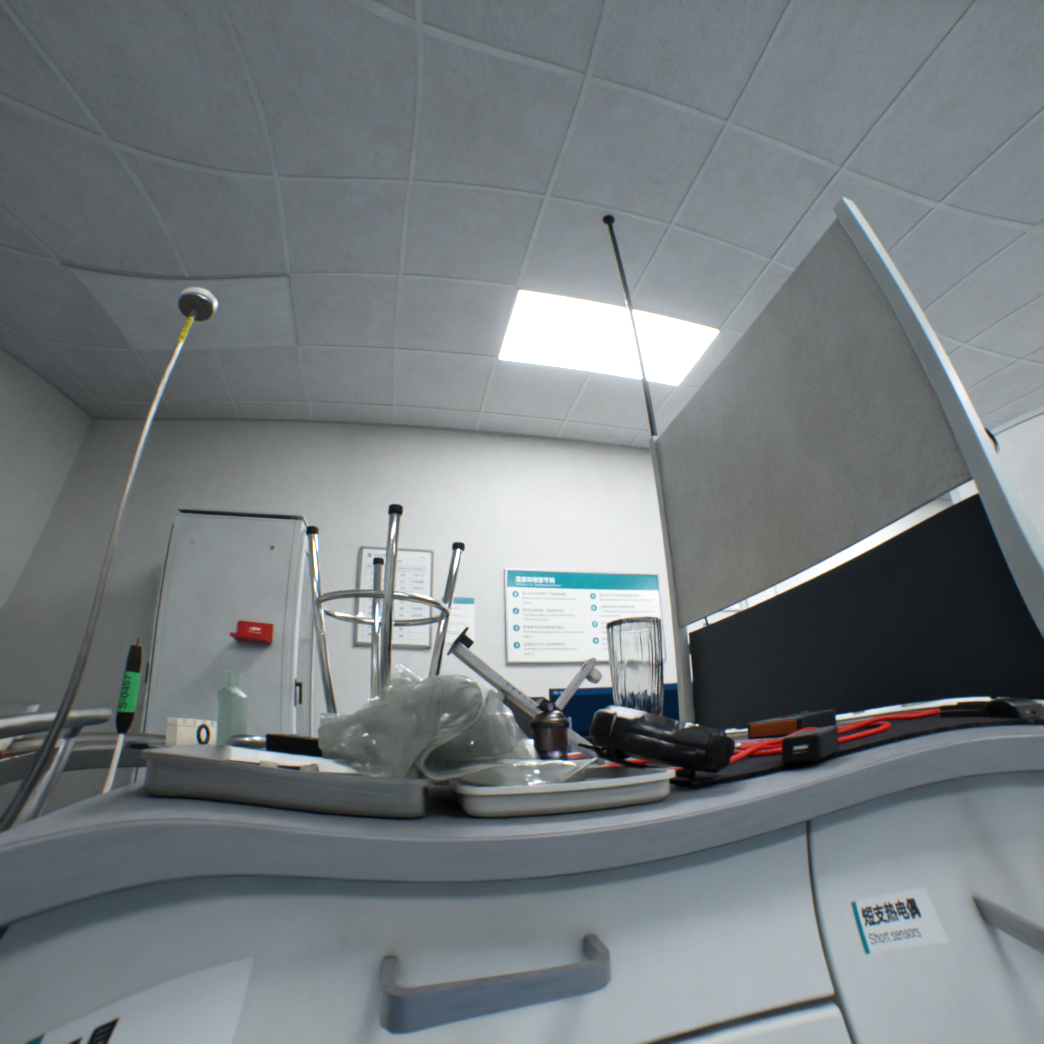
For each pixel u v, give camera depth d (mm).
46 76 1423
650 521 3851
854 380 769
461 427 3726
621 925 234
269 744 384
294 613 2386
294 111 1451
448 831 223
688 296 2538
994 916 280
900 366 657
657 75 1399
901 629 672
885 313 676
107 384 2729
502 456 3761
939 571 608
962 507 573
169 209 1733
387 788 249
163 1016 180
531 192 1919
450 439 3715
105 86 1417
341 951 199
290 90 1396
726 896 252
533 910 229
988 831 311
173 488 3055
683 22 1283
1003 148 1661
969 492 1970
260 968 190
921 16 1344
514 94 1459
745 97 1454
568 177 1842
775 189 1804
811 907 259
